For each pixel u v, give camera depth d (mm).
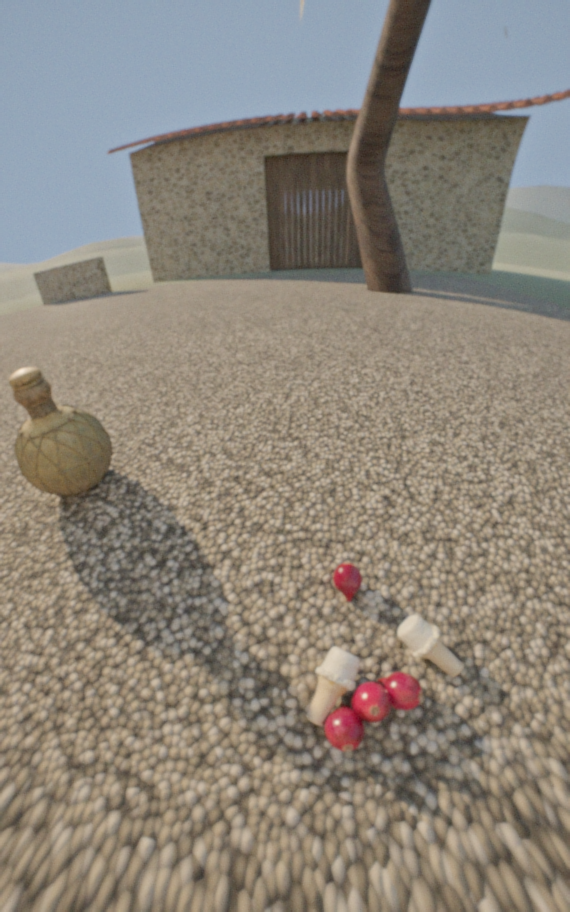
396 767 337
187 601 600
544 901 255
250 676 475
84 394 1587
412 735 372
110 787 324
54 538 749
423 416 1160
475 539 671
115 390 1592
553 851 271
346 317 2722
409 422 1129
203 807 309
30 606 580
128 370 1857
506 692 395
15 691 424
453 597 560
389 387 1398
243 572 654
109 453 907
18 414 1454
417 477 871
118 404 1434
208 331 2562
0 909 269
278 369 1668
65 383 1778
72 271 7854
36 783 324
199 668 489
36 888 272
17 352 2820
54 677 457
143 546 724
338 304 3331
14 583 627
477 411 1171
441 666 437
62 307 6449
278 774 346
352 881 258
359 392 1368
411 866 263
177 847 279
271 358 1833
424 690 427
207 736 395
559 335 2216
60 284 8129
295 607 579
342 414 1208
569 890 260
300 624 550
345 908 249
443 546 666
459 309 3024
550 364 1616
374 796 310
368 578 620
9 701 408
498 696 393
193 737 393
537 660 424
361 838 278
